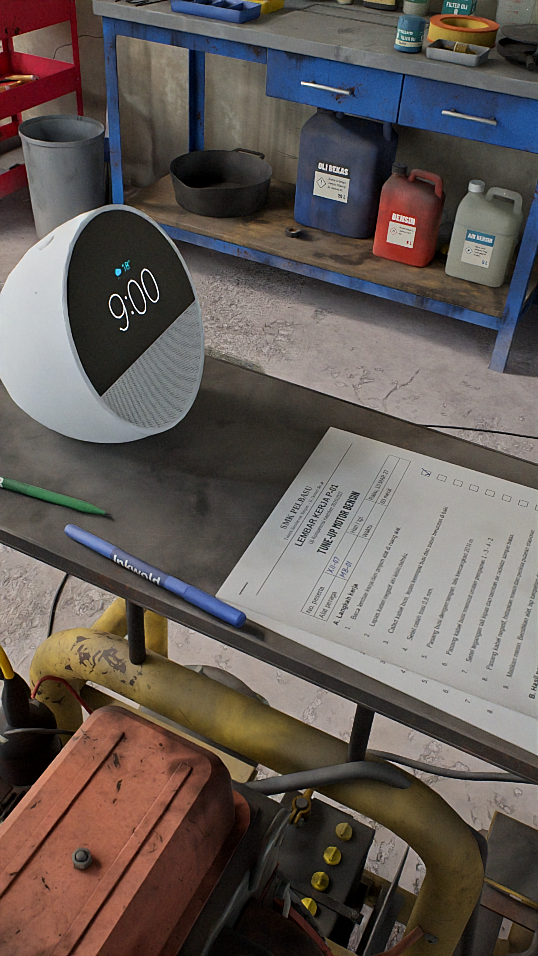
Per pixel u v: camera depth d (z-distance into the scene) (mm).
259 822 584
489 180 3011
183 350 695
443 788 1608
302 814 1132
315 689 1764
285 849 1111
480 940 1086
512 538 622
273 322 2896
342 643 540
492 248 2661
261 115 3269
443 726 485
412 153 3084
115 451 676
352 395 2588
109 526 611
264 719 697
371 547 607
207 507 632
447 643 544
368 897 1286
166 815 509
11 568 1975
